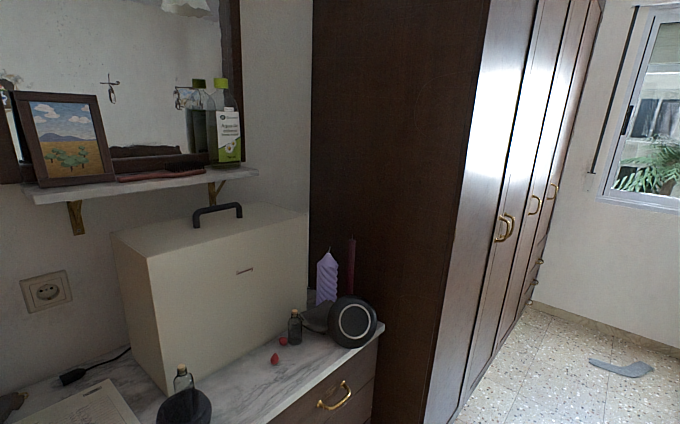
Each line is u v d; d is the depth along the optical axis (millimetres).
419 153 1012
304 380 831
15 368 756
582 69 2099
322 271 1053
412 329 1170
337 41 1110
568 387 2000
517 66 1106
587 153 2384
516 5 969
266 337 953
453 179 963
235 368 856
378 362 1308
